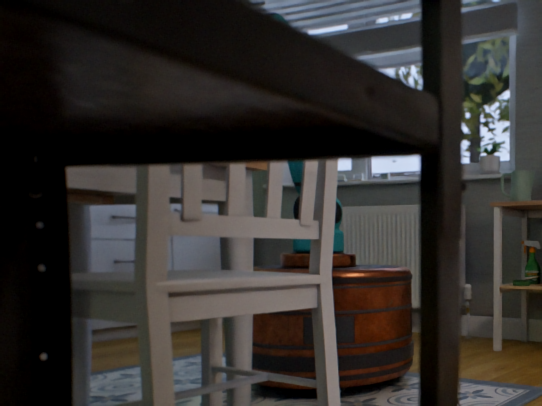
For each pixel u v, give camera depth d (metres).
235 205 1.211
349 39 3.779
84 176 1.382
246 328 1.733
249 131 0.786
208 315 1.196
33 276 0.942
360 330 2.123
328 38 3.835
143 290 1.096
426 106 0.619
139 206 1.090
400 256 3.657
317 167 1.361
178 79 0.551
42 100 0.663
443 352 0.664
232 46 0.396
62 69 0.540
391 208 3.659
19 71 0.556
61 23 0.314
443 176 0.649
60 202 0.930
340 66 0.493
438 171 0.645
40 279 0.949
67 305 0.936
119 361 2.866
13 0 0.293
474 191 3.555
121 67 0.524
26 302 0.935
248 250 1.727
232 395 1.730
